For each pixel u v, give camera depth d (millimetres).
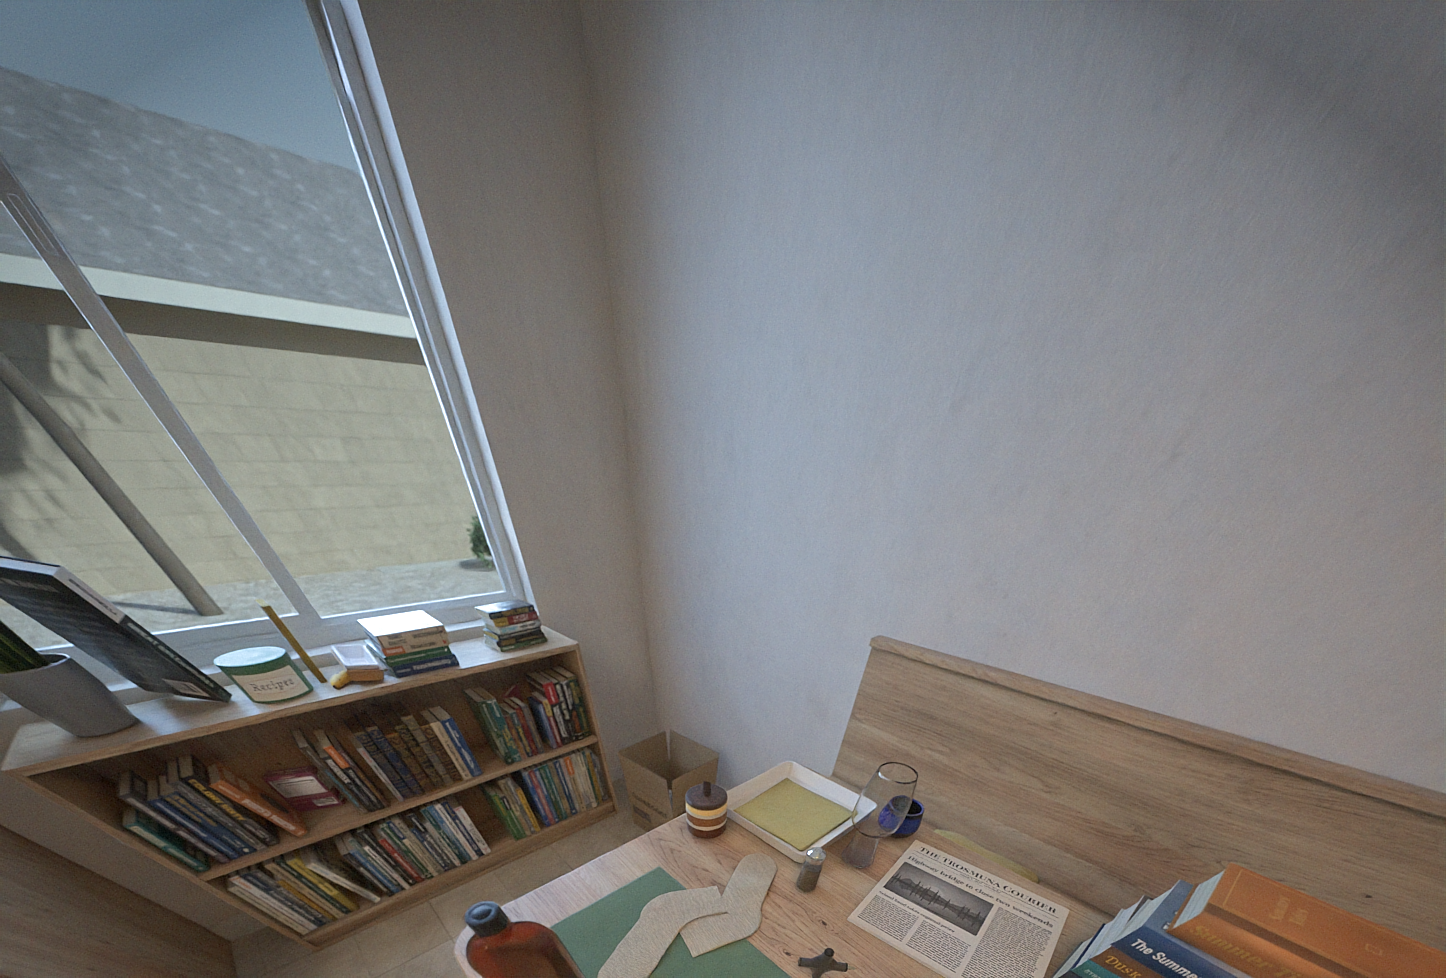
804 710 1403
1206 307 547
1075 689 857
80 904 1026
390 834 1366
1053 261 609
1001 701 934
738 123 764
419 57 763
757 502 1128
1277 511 589
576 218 993
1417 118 419
